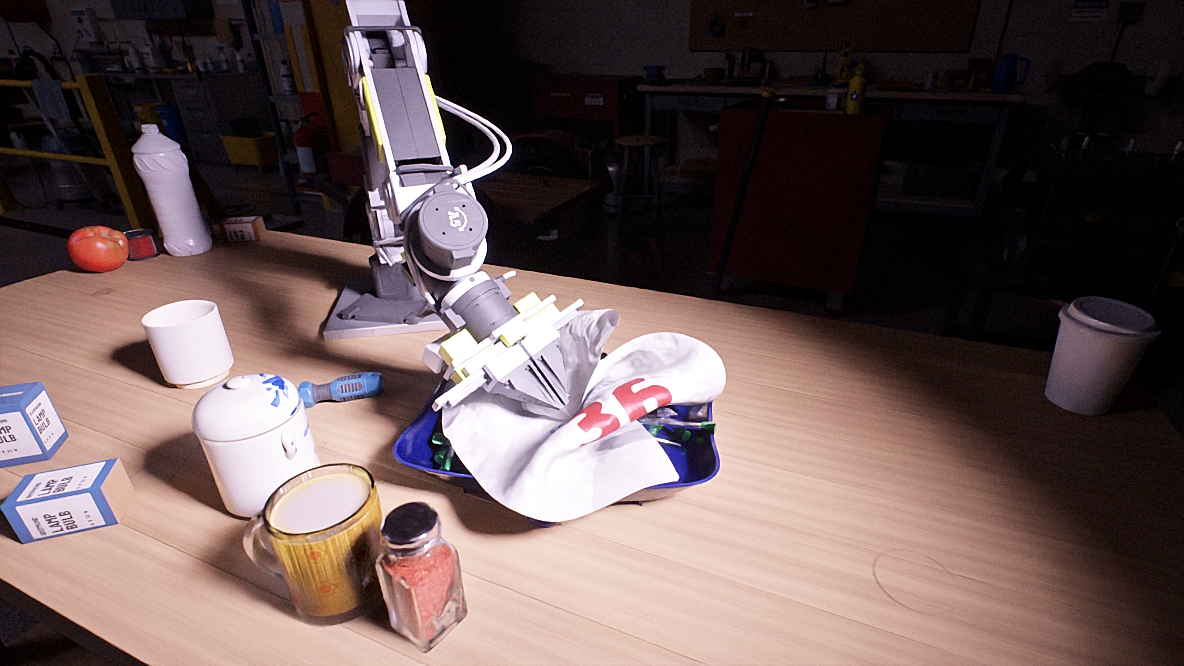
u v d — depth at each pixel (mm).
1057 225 1923
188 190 1201
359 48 655
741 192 2295
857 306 3024
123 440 674
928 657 434
